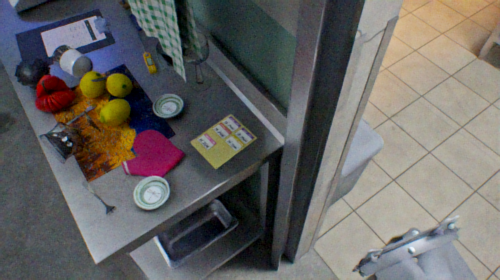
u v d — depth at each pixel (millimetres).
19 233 1831
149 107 1182
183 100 1201
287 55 909
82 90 1165
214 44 1207
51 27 1411
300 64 723
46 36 1381
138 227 952
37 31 1398
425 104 2305
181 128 1136
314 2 601
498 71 2467
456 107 2290
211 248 1582
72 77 1263
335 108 844
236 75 1171
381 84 2404
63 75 1268
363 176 2012
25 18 1448
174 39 885
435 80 2423
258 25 956
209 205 1624
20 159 2081
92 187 1019
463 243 1795
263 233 1627
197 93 1219
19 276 1712
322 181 1158
